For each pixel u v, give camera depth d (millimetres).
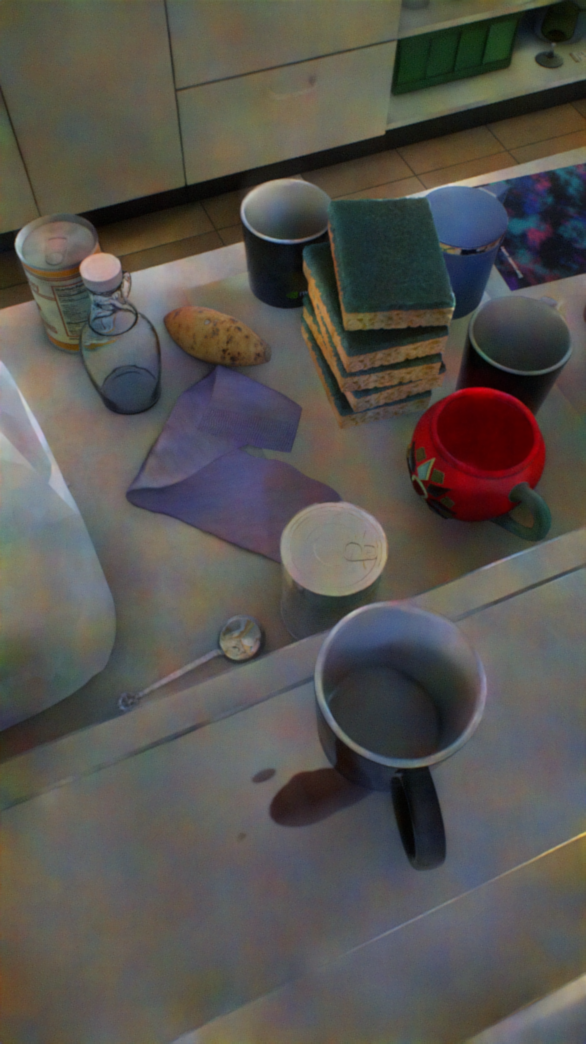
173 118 1941
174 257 2135
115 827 466
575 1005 512
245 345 741
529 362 755
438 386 733
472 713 415
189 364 780
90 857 458
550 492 713
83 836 463
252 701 506
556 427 750
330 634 431
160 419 746
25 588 447
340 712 496
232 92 1948
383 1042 502
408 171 2336
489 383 689
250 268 795
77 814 469
